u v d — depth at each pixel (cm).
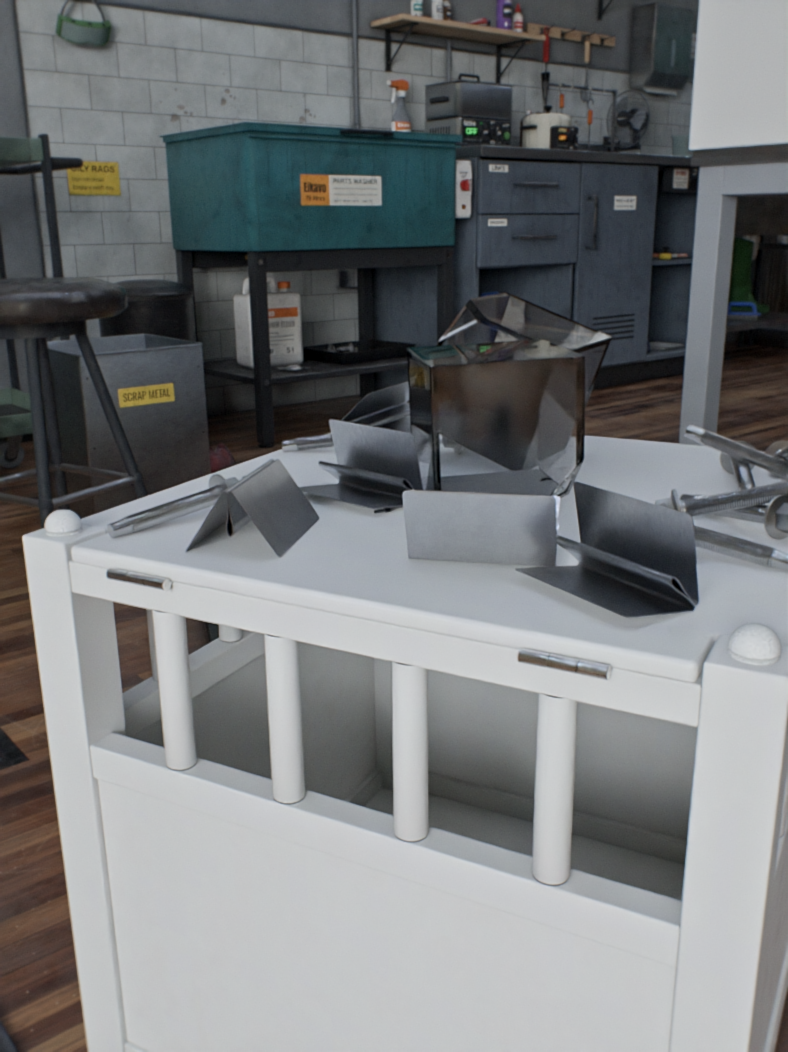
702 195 155.1
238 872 61.1
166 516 63.1
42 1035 83.1
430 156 315.2
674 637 45.7
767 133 143.5
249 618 54.6
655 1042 49.8
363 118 368.4
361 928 57.4
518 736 99.8
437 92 343.5
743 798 43.5
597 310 384.3
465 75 347.5
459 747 103.6
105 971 69.7
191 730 60.8
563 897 49.7
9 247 299.4
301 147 285.1
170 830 63.1
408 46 373.9
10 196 296.4
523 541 54.2
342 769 100.1
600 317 386.1
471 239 340.3
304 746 92.7
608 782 96.3
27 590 185.5
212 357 350.7
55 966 90.9
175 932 65.6
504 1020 54.1
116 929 68.6
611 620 47.7
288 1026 62.8
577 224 366.4
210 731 79.2
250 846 60.0
